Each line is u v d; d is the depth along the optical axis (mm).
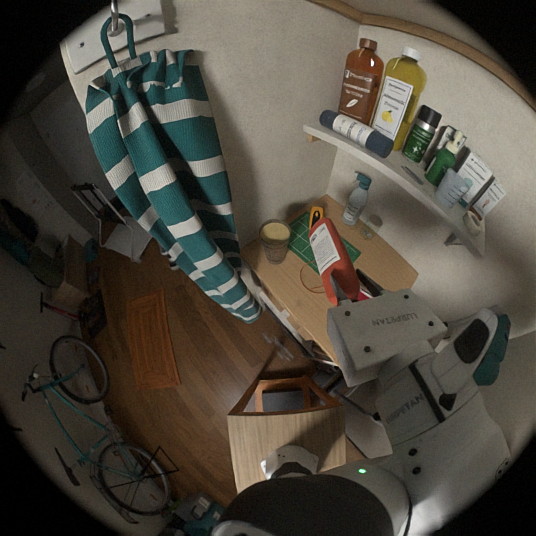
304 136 405
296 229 638
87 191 1792
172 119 169
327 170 606
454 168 257
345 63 243
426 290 554
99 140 122
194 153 220
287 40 154
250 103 251
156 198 227
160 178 206
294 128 364
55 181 987
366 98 273
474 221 213
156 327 1319
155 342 1258
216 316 1403
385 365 123
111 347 1217
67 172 1283
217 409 1057
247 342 1309
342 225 651
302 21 116
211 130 222
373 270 562
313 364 1221
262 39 139
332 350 454
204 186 279
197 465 781
